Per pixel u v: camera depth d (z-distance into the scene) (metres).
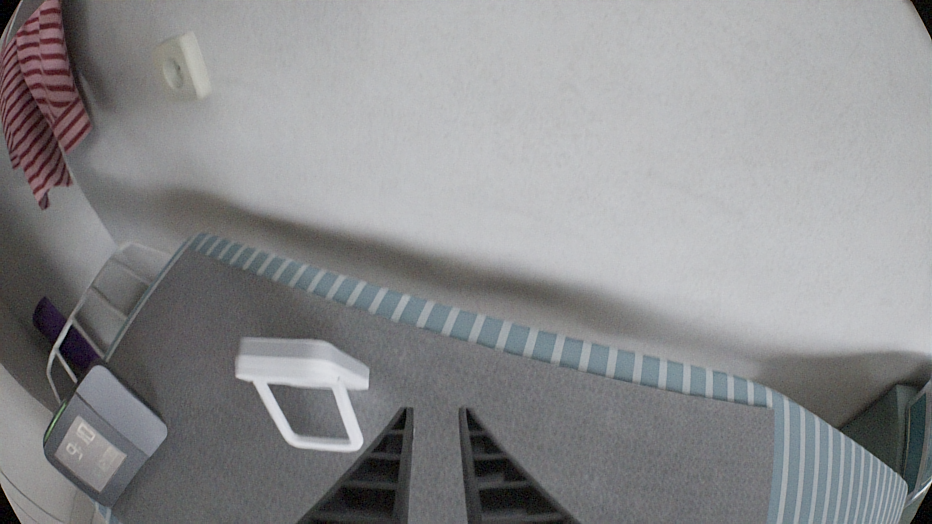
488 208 0.339
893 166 0.145
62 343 0.676
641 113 0.228
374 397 0.272
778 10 0.135
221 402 0.264
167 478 0.214
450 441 0.250
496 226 0.352
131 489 0.198
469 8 0.213
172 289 0.340
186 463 0.225
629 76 0.212
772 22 0.143
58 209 0.705
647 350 0.414
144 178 0.533
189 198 0.517
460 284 0.436
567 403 0.265
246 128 0.358
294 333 0.308
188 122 0.380
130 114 0.407
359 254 0.460
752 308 0.310
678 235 0.287
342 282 0.344
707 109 0.206
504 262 0.384
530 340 0.302
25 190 0.538
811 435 0.216
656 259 0.314
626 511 0.209
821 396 0.364
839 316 0.266
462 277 0.425
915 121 0.104
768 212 0.236
